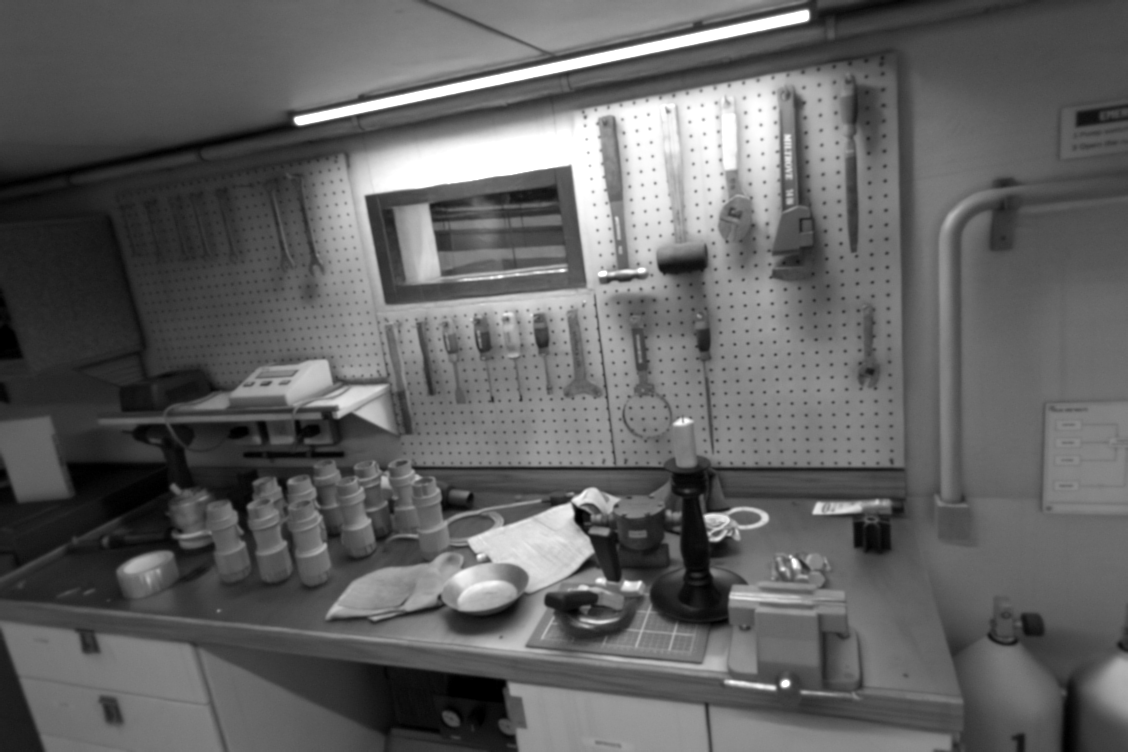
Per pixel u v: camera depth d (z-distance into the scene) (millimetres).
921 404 1338
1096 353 1223
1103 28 1103
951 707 867
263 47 920
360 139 1571
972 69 1172
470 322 1583
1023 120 1168
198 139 1620
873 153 1236
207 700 1372
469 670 1106
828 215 1286
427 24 919
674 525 1246
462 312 1583
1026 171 1185
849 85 1189
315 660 1646
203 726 1388
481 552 1358
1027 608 1374
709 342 1385
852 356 1338
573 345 1485
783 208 1274
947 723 874
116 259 1879
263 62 998
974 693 1265
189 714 1393
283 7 770
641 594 1153
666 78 1330
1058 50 1128
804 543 1271
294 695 1577
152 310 1885
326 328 1716
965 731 1291
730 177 1293
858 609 1065
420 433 1709
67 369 1743
